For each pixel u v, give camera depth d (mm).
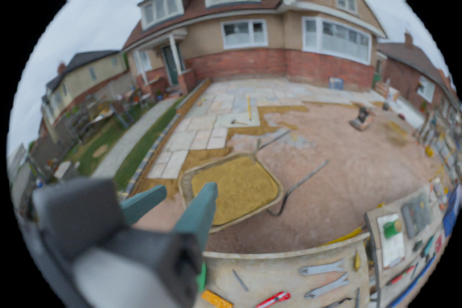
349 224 1070
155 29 3660
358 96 3585
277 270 403
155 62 4835
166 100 4955
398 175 1259
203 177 1141
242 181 1057
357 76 3485
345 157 1763
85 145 3608
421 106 2964
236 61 4969
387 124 2297
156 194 131
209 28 3945
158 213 1468
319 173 1641
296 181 1614
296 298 297
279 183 1061
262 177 1123
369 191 1265
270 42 4268
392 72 4957
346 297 221
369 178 1404
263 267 421
